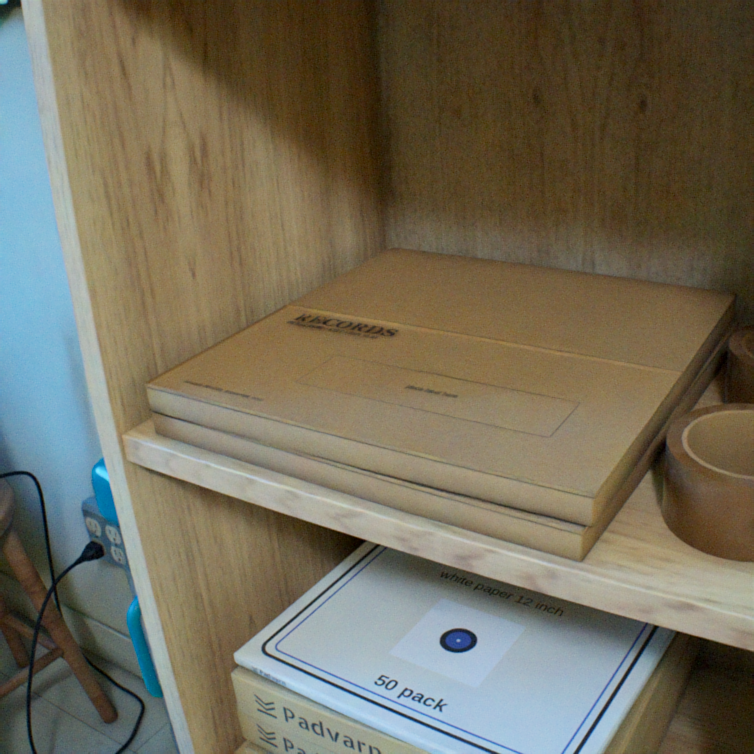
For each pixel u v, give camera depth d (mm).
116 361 662
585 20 755
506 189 855
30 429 1503
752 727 844
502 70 812
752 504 483
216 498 783
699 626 473
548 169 825
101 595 1586
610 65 759
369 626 792
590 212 820
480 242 890
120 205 641
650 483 580
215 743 830
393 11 844
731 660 916
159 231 678
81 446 1435
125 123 630
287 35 761
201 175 706
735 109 719
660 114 753
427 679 728
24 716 1524
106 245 636
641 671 719
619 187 797
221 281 746
